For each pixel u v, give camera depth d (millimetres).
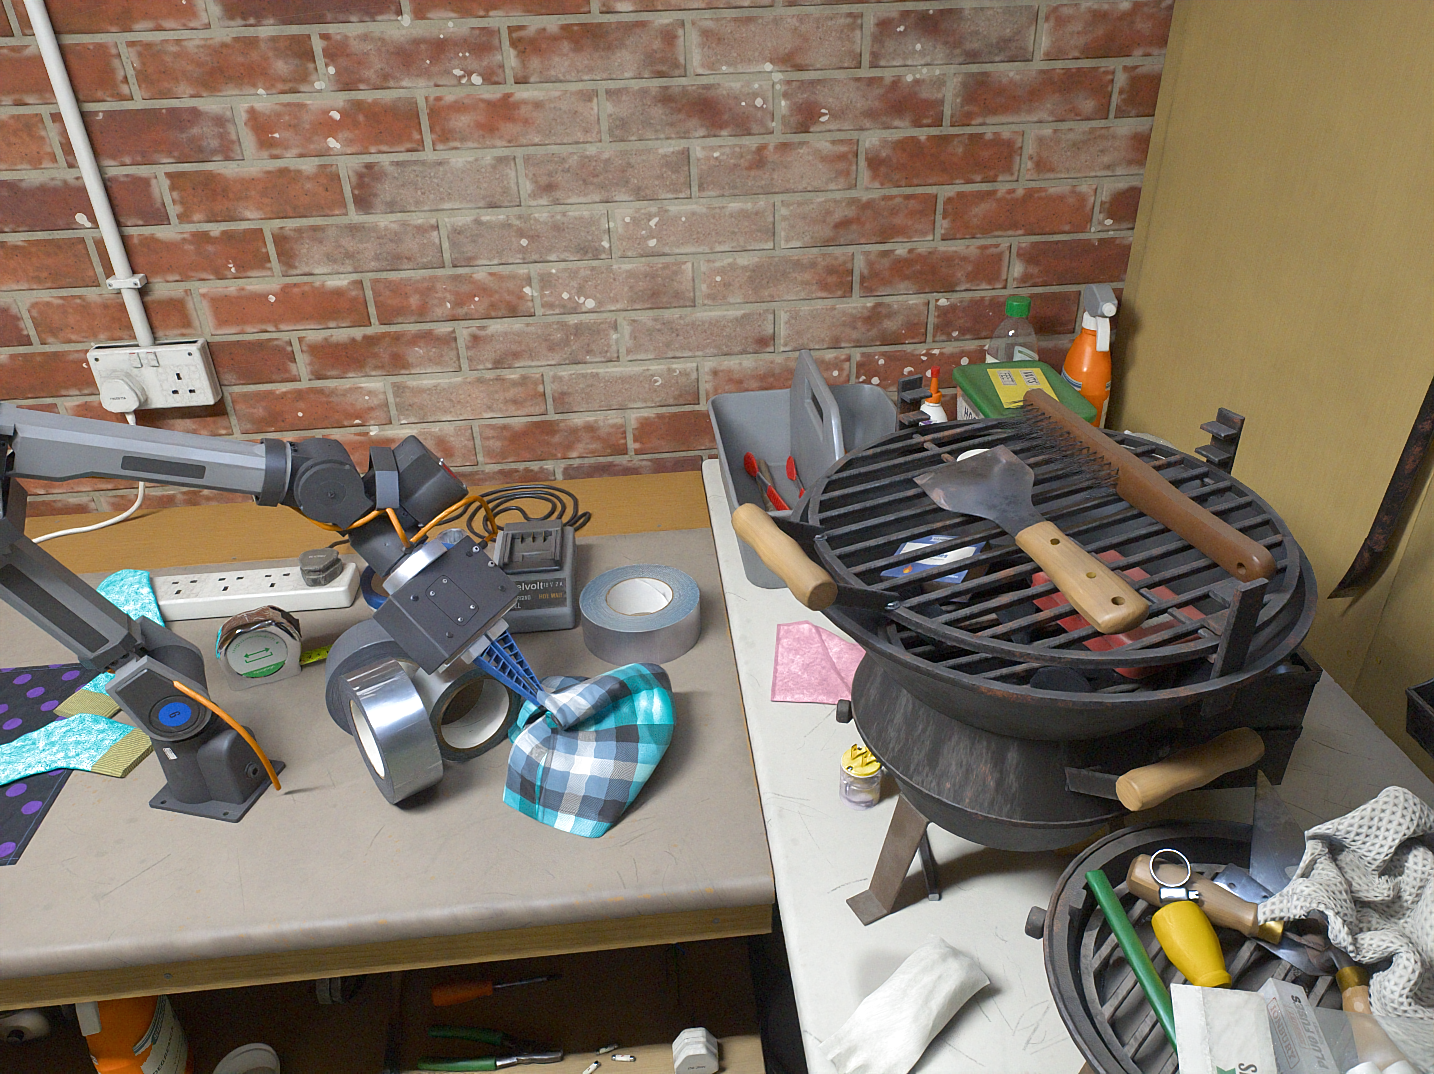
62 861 949
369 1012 1193
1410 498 966
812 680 1107
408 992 1214
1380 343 990
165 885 922
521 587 1231
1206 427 773
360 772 1038
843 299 1473
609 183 1357
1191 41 1275
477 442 1531
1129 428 1512
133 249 1342
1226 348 1249
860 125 1351
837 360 1517
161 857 950
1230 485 765
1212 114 1242
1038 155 1392
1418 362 944
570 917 901
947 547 703
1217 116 1232
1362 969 575
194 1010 1202
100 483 1503
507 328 1444
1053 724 646
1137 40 1330
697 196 1379
